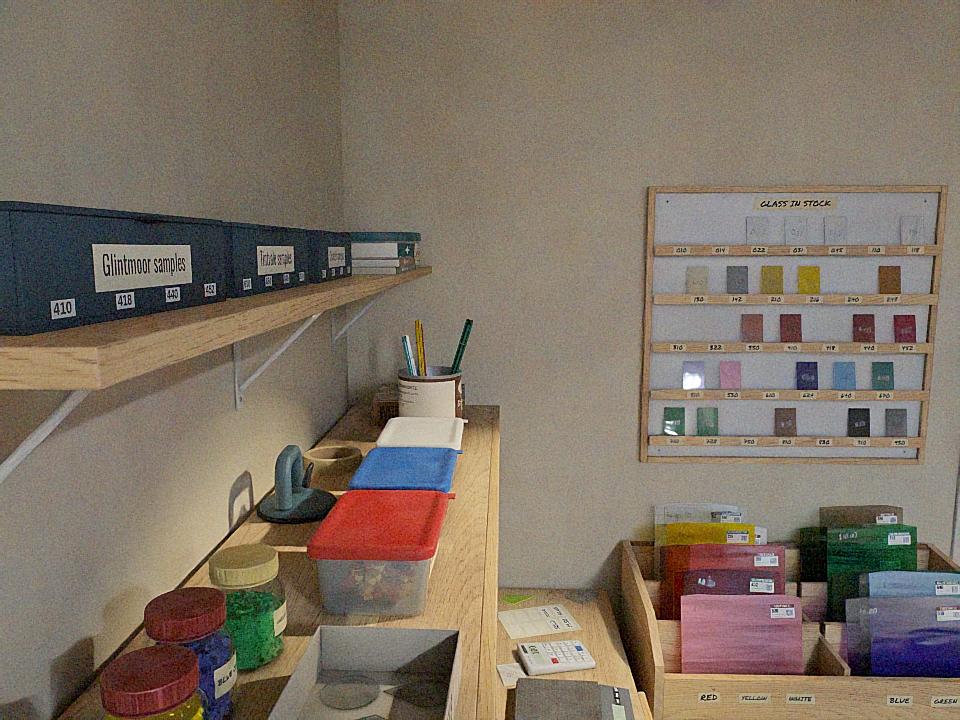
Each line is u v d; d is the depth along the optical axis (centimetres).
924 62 175.0
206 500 99.1
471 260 184.7
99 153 72.5
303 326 107.9
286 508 106.8
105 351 32.5
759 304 179.6
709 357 185.0
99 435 72.7
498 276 185.0
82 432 69.7
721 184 180.3
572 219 182.5
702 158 179.6
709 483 191.0
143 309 46.7
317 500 109.9
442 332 187.4
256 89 118.6
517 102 179.0
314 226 155.5
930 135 177.3
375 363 189.1
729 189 178.1
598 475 191.5
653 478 191.2
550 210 182.4
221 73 103.9
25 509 61.4
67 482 67.4
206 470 99.1
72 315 39.3
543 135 179.9
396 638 68.5
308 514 107.4
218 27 102.7
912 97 176.2
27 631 61.7
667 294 179.9
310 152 152.1
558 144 180.1
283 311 59.0
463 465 135.5
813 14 174.2
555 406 189.3
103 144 73.2
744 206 179.5
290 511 107.0
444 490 98.5
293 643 74.4
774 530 192.3
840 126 177.6
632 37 176.1
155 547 84.5
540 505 193.1
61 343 32.9
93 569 71.7
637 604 170.3
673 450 188.6
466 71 178.3
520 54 177.4
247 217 114.7
